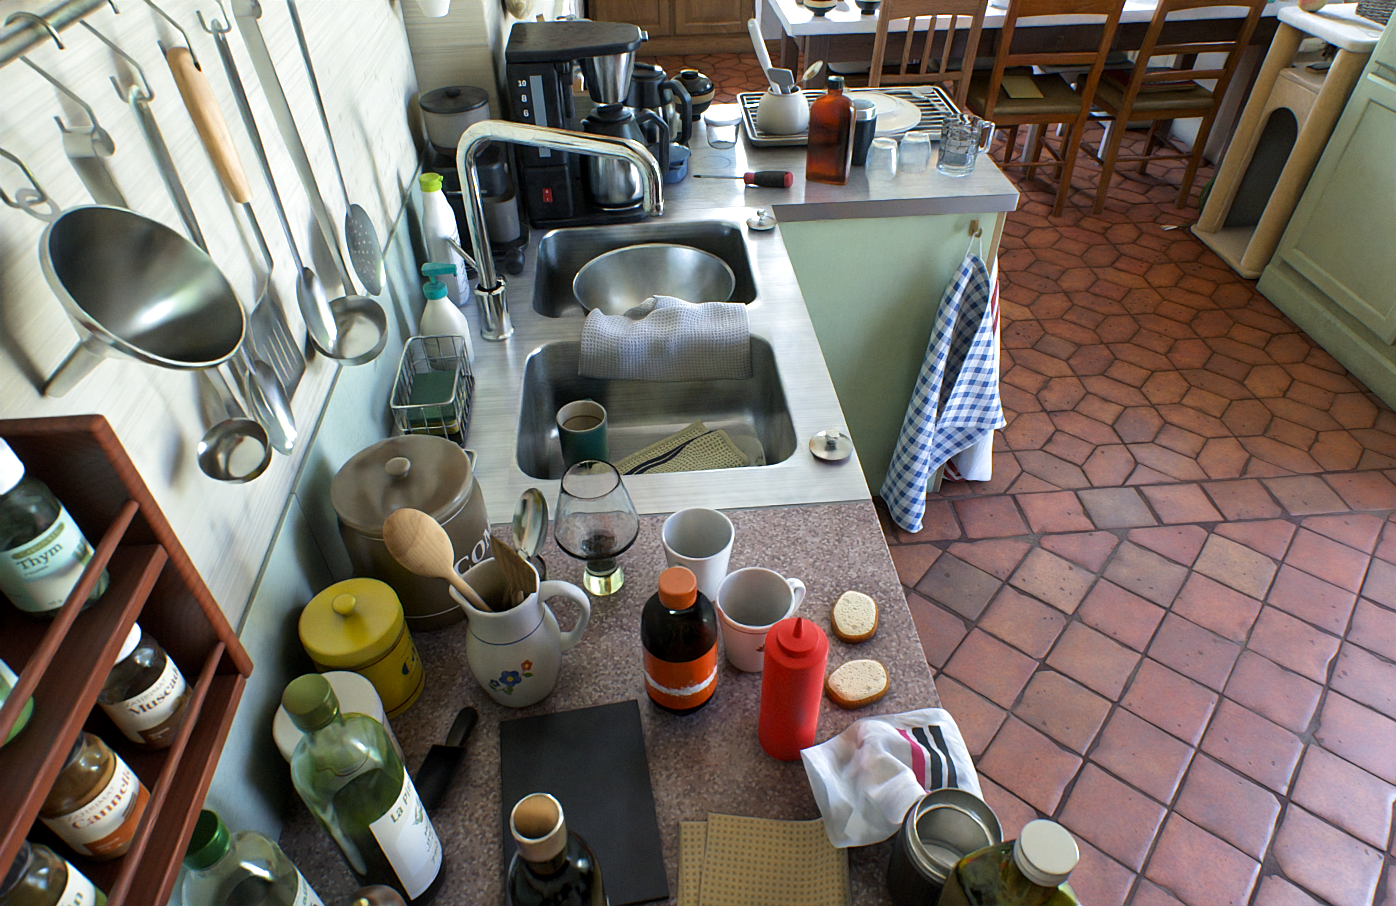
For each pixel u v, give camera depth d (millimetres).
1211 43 3175
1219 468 2412
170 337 520
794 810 800
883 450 2242
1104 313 3025
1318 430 2532
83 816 465
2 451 412
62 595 453
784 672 742
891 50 3232
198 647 576
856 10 3203
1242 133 3153
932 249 1862
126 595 479
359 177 1166
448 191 1511
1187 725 1814
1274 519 2265
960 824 721
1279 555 2167
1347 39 2661
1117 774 1735
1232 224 3418
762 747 846
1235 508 2294
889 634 949
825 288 1907
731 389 1478
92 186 522
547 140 1131
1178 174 3886
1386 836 1634
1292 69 2971
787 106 1927
